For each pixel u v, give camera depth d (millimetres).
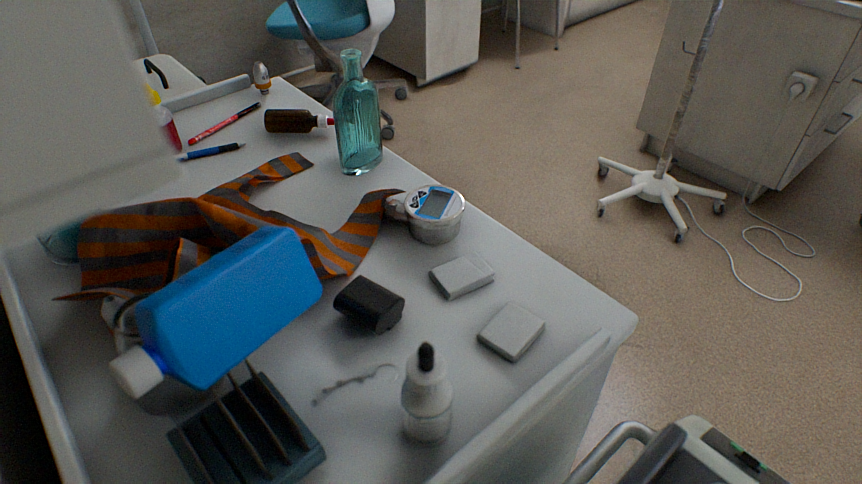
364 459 434
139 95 156
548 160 2378
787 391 1488
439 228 606
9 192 146
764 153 1936
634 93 2869
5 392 561
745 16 1846
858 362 1559
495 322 527
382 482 420
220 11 2486
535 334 519
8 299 538
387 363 505
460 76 3035
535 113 2704
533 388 459
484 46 3365
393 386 486
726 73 1982
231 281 420
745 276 1829
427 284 582
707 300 1747
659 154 2392
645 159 2382
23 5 127
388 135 2493
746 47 1888
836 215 2078
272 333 450
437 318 546
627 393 1488
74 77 142
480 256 615
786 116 1889
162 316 381
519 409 443
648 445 408
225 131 832
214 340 412
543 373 495
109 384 488
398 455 437
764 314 1701
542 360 506
